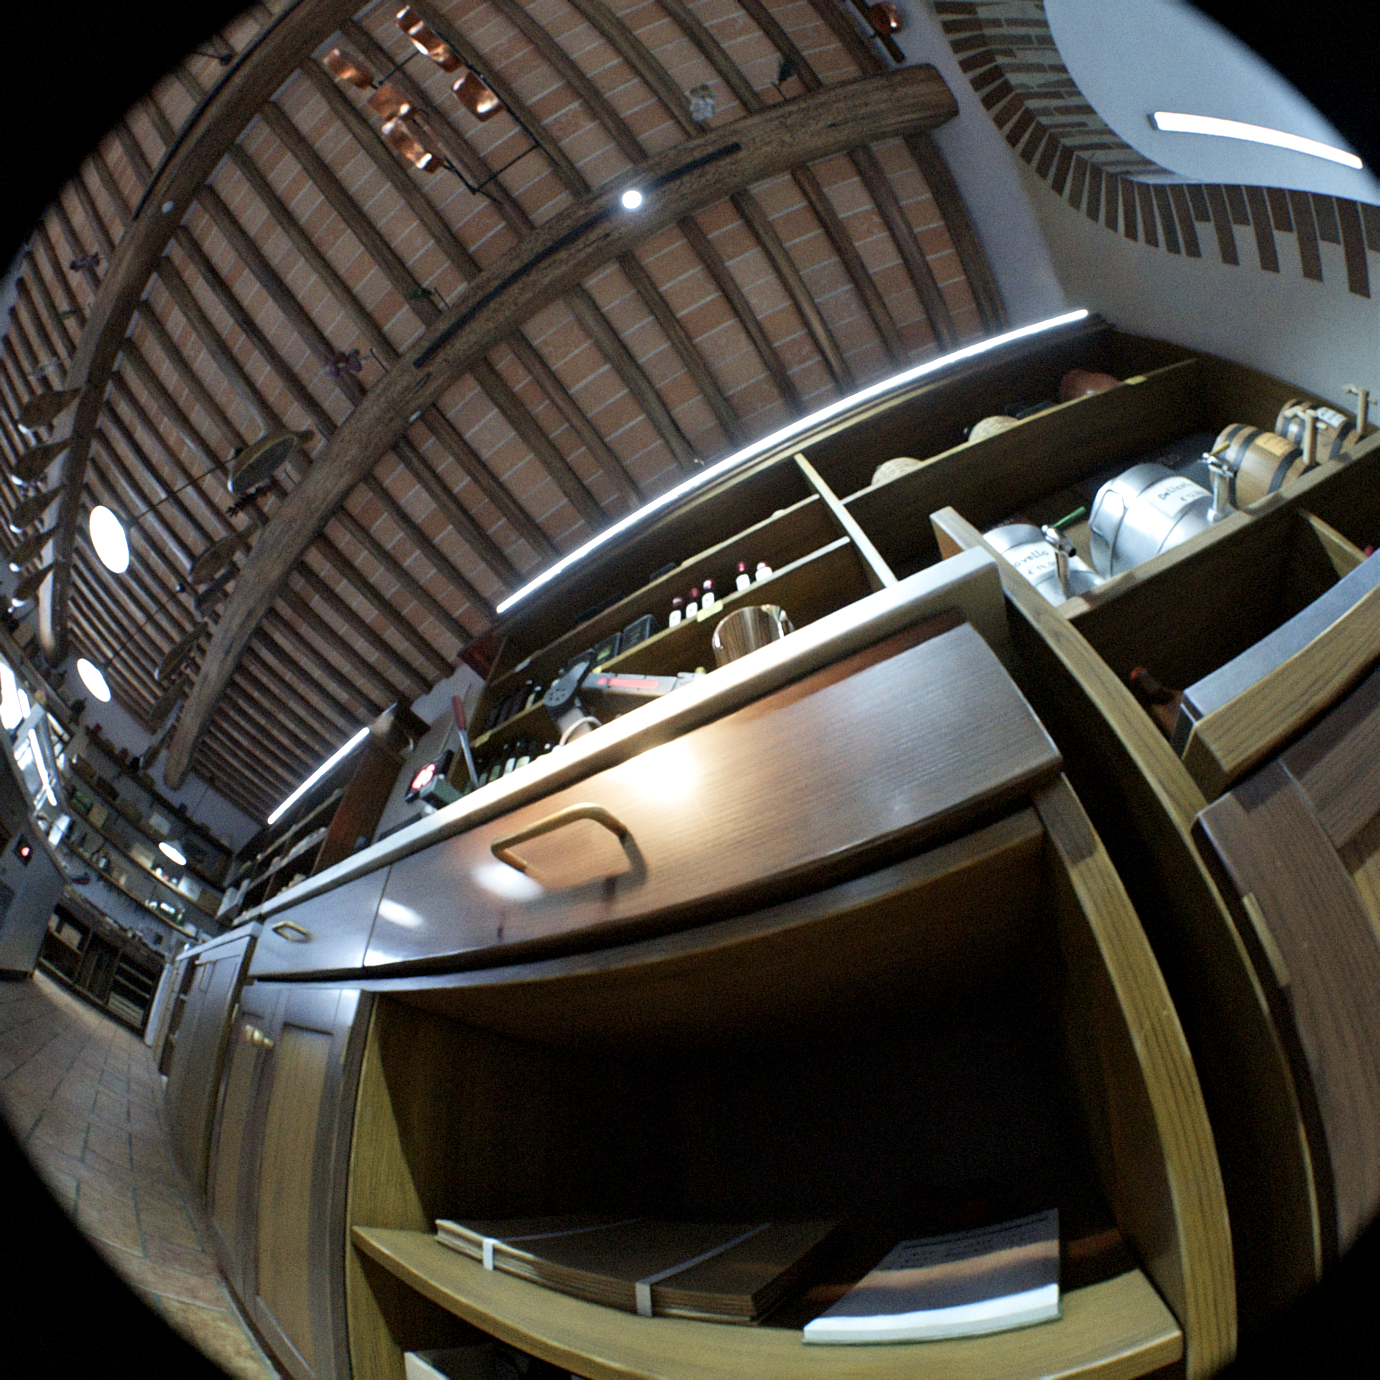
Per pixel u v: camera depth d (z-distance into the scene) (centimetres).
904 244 155.0
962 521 40.2
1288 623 16.0
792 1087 64.1
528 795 43.3
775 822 28.3
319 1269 13.6
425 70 68.6
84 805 206.2
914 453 159.5
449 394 194.4
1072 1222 17.4
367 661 297.7
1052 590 60.5
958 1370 5.9
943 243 156.4
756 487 167.3
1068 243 104.7
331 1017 37.5
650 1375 8.7
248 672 286.5
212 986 81.1
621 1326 14.3
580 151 122.0
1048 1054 44.6
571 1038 49.8
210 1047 58.4
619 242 141.2
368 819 218.5
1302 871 10.2
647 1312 16.4
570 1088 55.2
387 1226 22.5
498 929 34.0
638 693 84.6
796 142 107.7
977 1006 59.0
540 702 143.4
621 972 29.9
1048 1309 7.6
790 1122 59.9
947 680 28.1
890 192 137.0
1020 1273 12.3
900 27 58.3
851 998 40.7
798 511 140.5
